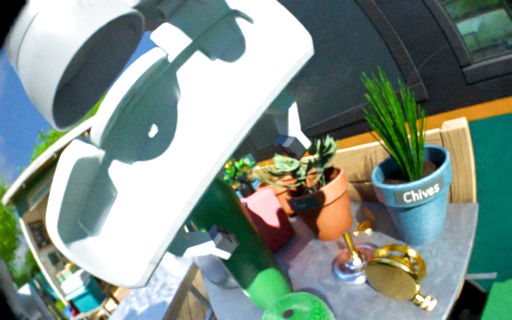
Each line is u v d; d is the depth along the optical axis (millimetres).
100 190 68
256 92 95
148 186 80
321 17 339
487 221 198
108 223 71
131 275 81
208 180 95
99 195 68
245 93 92
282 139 134
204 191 96
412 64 246
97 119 52
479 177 207
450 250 155
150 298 555
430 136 224
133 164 76
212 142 91
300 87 525
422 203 170
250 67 90
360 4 249
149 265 87
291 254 374
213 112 87
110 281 72
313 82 477
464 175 188
